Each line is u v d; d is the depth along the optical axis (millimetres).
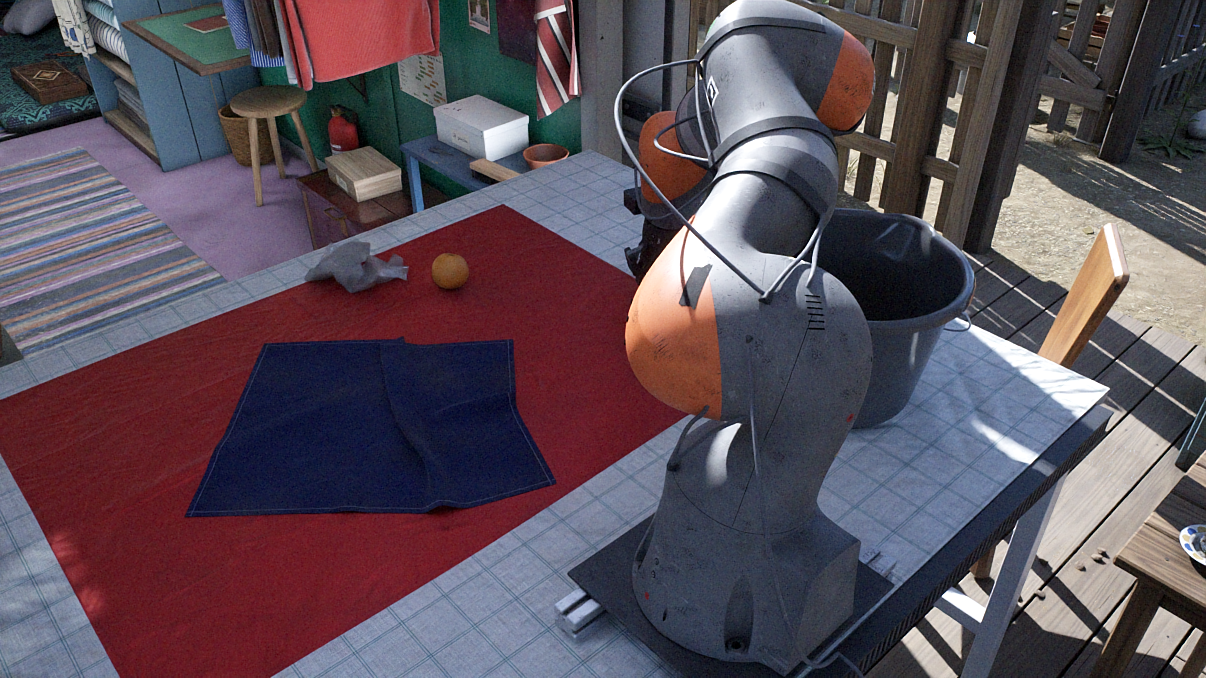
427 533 1264
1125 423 2711
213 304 1734
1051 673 2026
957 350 1607
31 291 3322
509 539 1256
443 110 2748
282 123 4262
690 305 871
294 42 2572
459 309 1715
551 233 1950
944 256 1421
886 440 1417
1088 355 2986
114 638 1124
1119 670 1834
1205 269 3429
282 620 1147
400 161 3510
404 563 1221
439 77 3061
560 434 1430
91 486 1339
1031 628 2123
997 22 2998
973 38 4760
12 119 4436
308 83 2651
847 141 3701
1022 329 3107
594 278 1803
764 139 997
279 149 3978
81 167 4179
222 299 1748
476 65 2872
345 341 1631
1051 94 4233
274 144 3952
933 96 3321
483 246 1906
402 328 1666
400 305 1727
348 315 1700
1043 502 1645
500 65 2775
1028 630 2119
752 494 953
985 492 1325
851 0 6343
